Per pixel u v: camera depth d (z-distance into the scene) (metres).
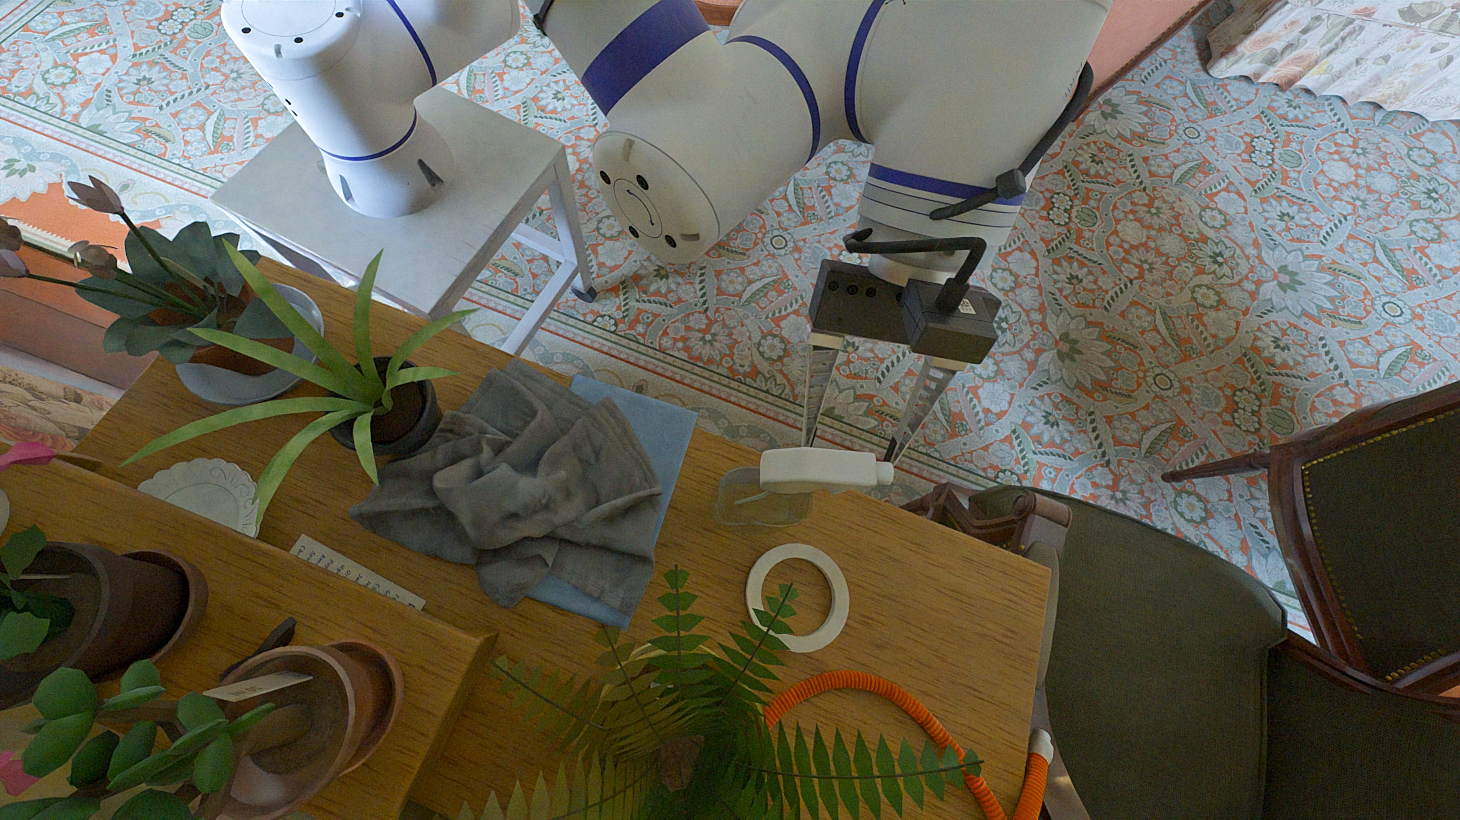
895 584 0.575
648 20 0.312
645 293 1.530
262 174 0.935
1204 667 0.867
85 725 0.236
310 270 1.112
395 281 0.878
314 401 0.475
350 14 0.687
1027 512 0.727
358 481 0.582
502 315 1.485
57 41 1.720
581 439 0.592
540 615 0.547
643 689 0.279
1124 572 0.910
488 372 0.631
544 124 1.719
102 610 0.353
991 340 0.309
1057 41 0.293
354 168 0.837
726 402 1.433
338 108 0.738
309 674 0.365
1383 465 0.980
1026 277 1.616
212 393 0.593
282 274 0.661
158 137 1.624
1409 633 0.932
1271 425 1.491
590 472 0.589
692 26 0.324
